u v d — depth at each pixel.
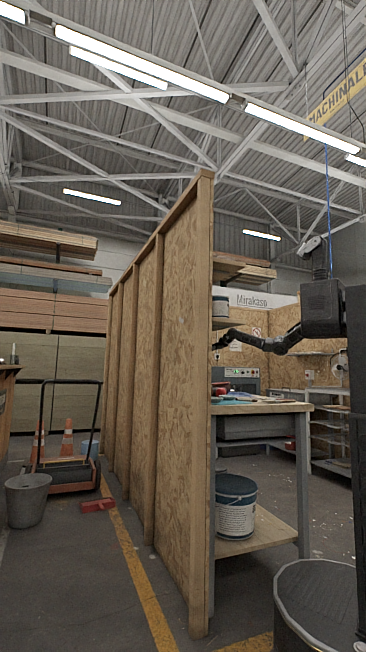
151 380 1.988
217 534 1.563
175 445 1.657
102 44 2.326
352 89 3.906
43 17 2.203
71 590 1.465
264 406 1.521
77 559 1.700
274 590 1.155
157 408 1.970
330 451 3.459
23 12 2.135
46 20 2.222
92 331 5.084
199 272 1.420
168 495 1.695
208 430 1.340
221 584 1.534
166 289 2.004
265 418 1.636
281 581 1.204
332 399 3.664
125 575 1.581
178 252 1.847
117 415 3.168
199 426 1.327
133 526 2.069
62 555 1.732
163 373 1.931
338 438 3.148
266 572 1.634
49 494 2.544
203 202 1.473
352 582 1.210
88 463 2.774
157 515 1.833
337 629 0.986
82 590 1.467
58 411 4.776
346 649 0.916
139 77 4.762
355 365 1.082
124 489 2.489
